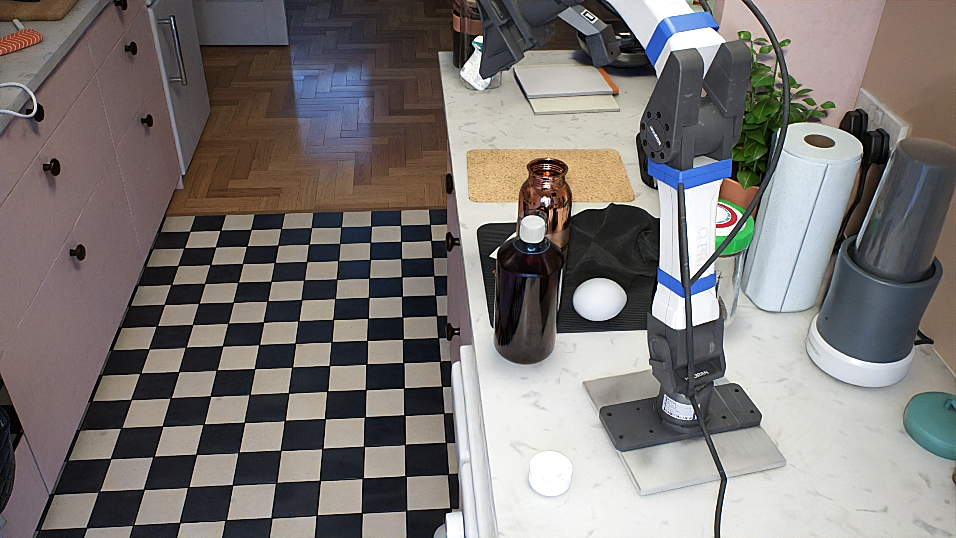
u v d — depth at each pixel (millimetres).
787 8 1315
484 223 1482
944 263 1197
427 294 2805
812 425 1100
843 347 1141
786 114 870
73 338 2201
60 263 2135
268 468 2190
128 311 2707
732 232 921
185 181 3381
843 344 1140
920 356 1214
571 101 1884
